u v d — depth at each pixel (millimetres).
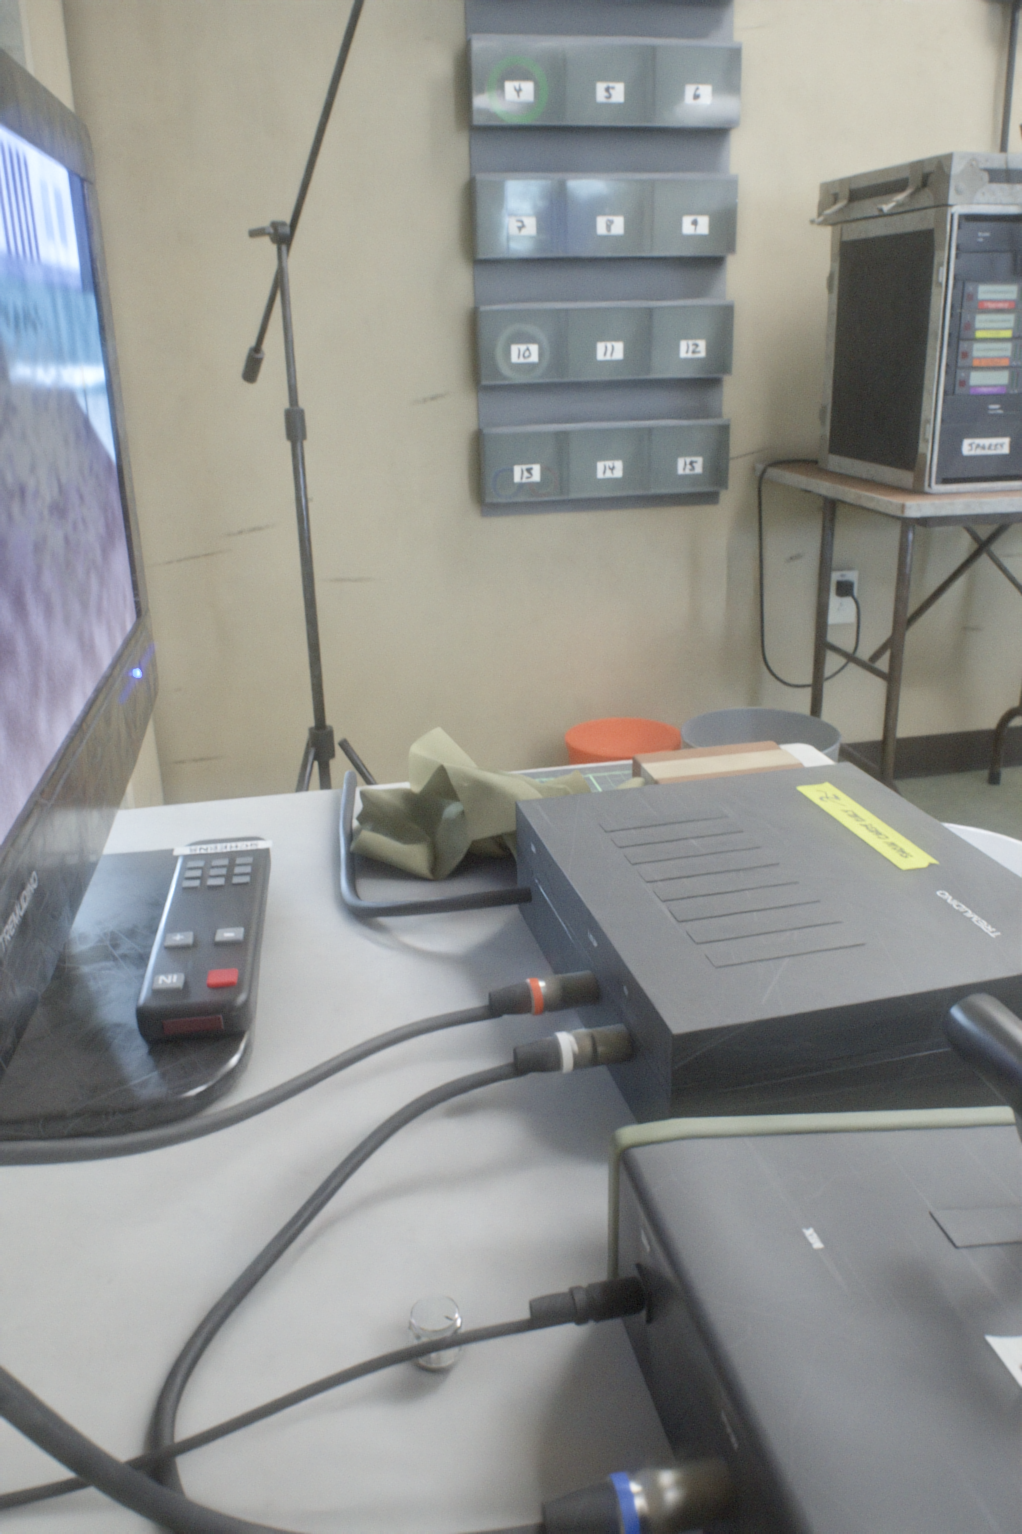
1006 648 2696
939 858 502
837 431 2223
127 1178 416
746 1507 250
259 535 2266
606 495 2329
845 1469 235
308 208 2088
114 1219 396
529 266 2195
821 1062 404
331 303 2151
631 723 2454
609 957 446
